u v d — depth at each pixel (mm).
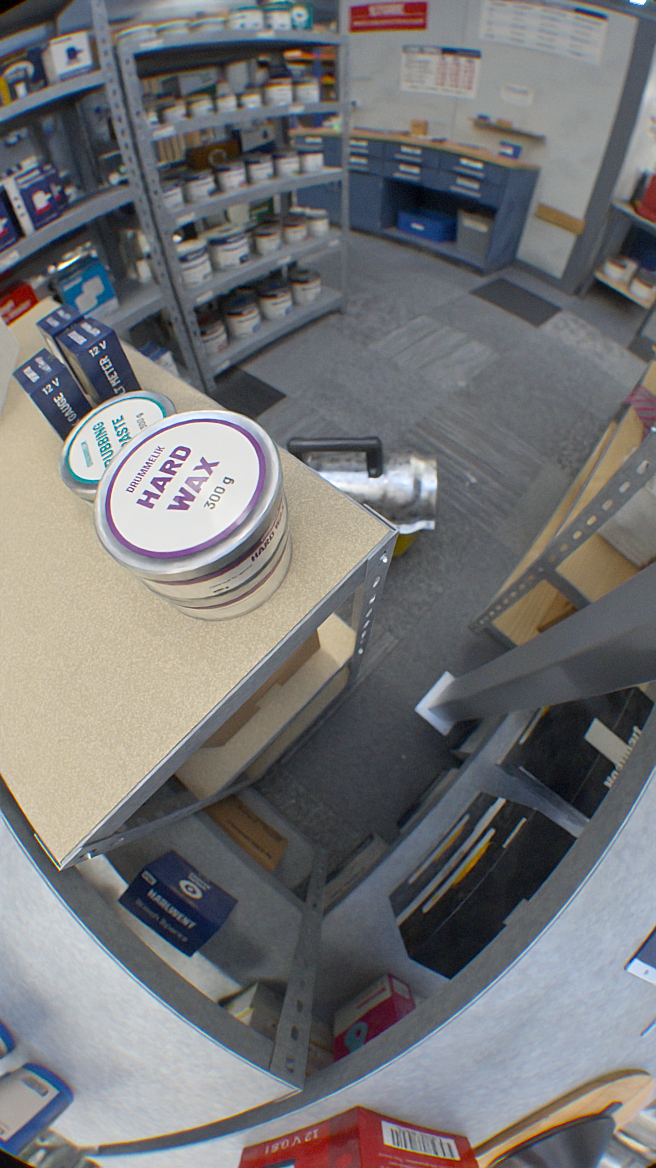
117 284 1134
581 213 1507
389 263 2111
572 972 175
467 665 1149
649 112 628
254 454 224
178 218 854
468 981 200
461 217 1847
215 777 582
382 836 964
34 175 437
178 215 845
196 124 585
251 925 483
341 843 957
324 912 590
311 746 1063
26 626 285
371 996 463
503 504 1363
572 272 1925
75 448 297
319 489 333
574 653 379
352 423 1499
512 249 2004
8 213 510
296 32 371
